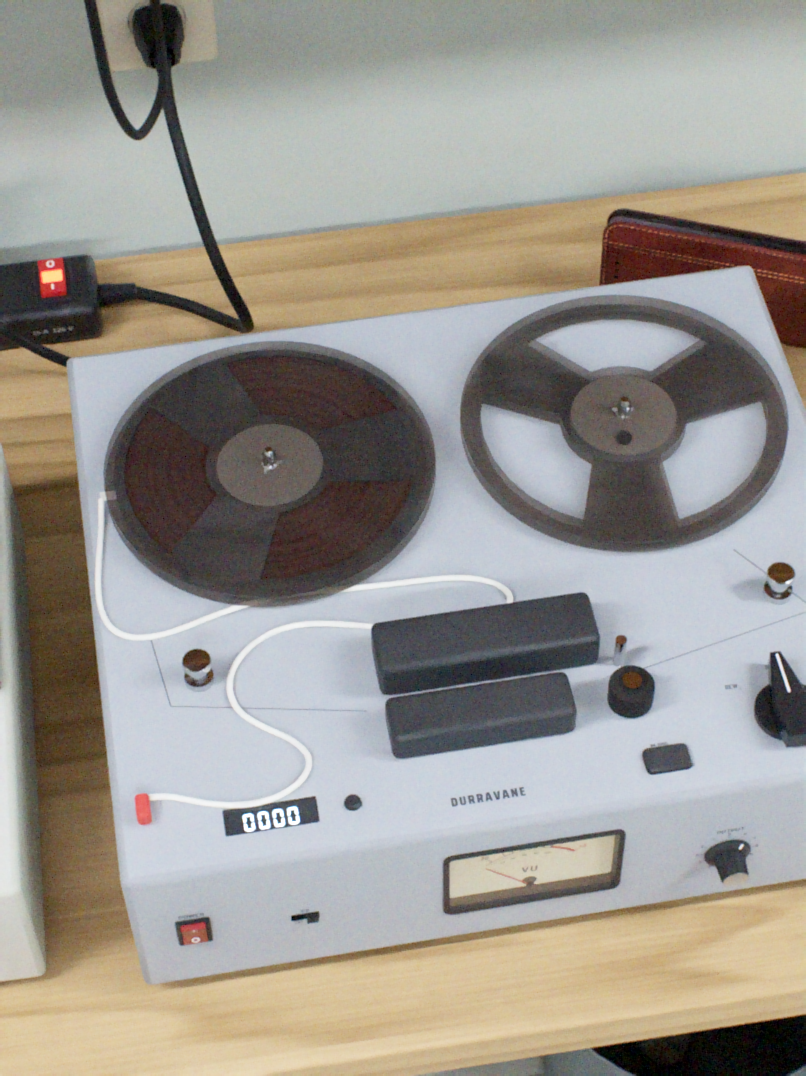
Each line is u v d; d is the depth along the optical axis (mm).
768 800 1095
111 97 1095
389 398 1224
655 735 1101
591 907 1151
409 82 1421
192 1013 1142
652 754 1091
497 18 1391
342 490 1185
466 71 1421
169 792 1085
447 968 1155
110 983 1153
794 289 1377
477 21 1391
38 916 1140
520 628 1113
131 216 1473
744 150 1514
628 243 1387
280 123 1430
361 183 1482
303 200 1486
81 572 1317
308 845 1066
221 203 1476
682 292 1286
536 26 1401
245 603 1151
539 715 1086
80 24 1345
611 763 1092
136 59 1366
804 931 1165
